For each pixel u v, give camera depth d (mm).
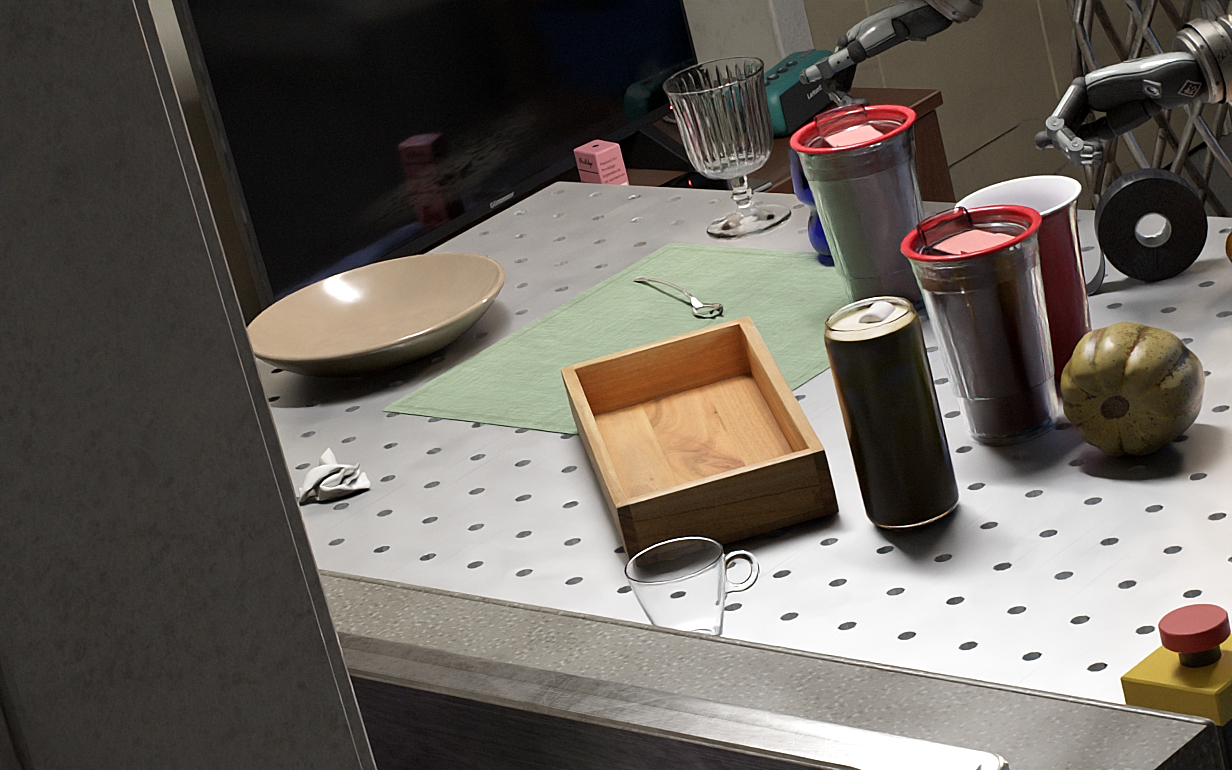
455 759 2120
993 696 1929
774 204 3227
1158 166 3207
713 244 3164
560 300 3123
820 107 4441
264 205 3984
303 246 4027
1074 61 3072
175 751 1170
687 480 2636
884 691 1967
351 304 3189
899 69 5029
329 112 4040
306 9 4005
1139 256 2809
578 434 2808
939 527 2477
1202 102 2966
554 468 2755
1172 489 2442
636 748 2001
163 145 1148
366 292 3196
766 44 4838
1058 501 2469
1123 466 2498
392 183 4113
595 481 2710
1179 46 2723
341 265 4069
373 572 2649
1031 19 5232
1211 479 2442
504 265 3252
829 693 1981
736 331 2798
